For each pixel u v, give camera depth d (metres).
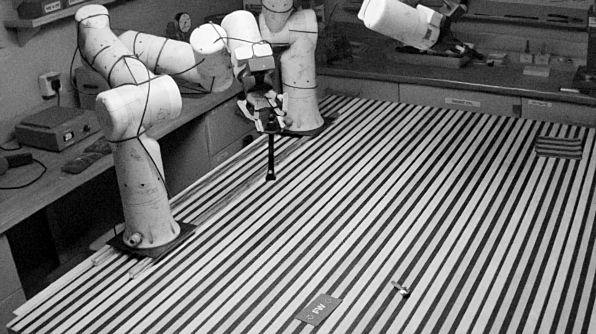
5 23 2.501
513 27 3.284
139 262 1.699
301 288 1.590
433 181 2.057
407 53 3.139
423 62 3.129
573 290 1.489
